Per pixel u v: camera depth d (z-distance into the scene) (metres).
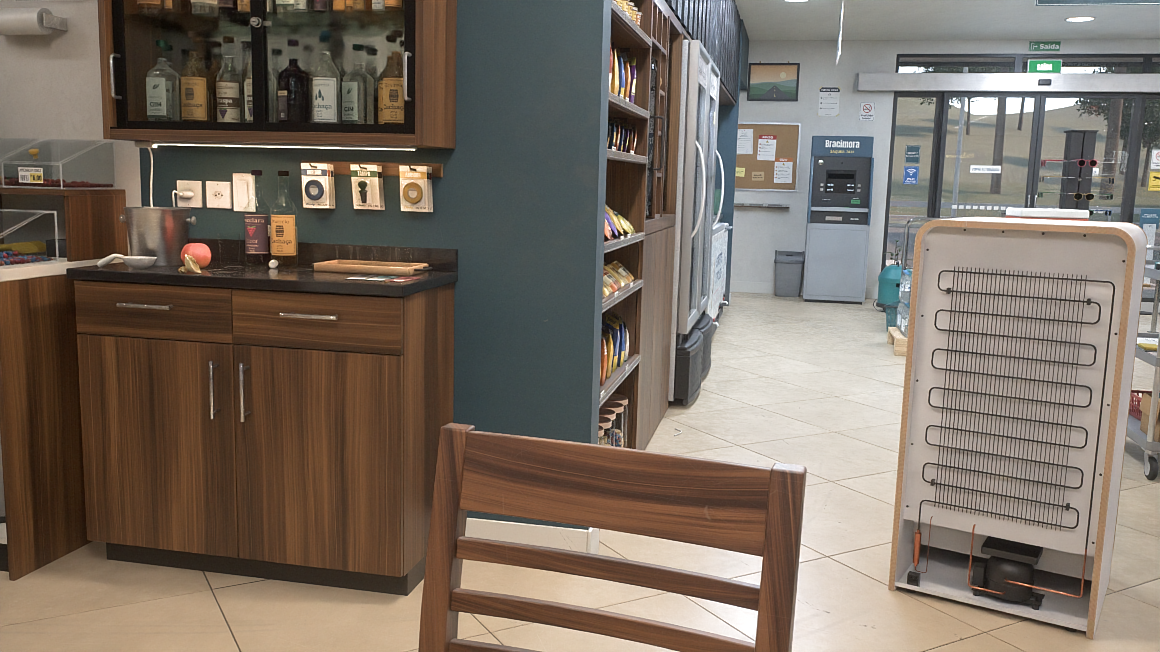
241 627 2.567
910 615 2.748
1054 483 2.670
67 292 2.956
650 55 3.840
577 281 2.914
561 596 2.811
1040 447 2.680
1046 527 2.675
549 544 3.036
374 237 3.033
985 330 2.724
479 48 2.881
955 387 2.785
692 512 1.035
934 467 2.841
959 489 2.809
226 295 2.699
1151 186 9.969
